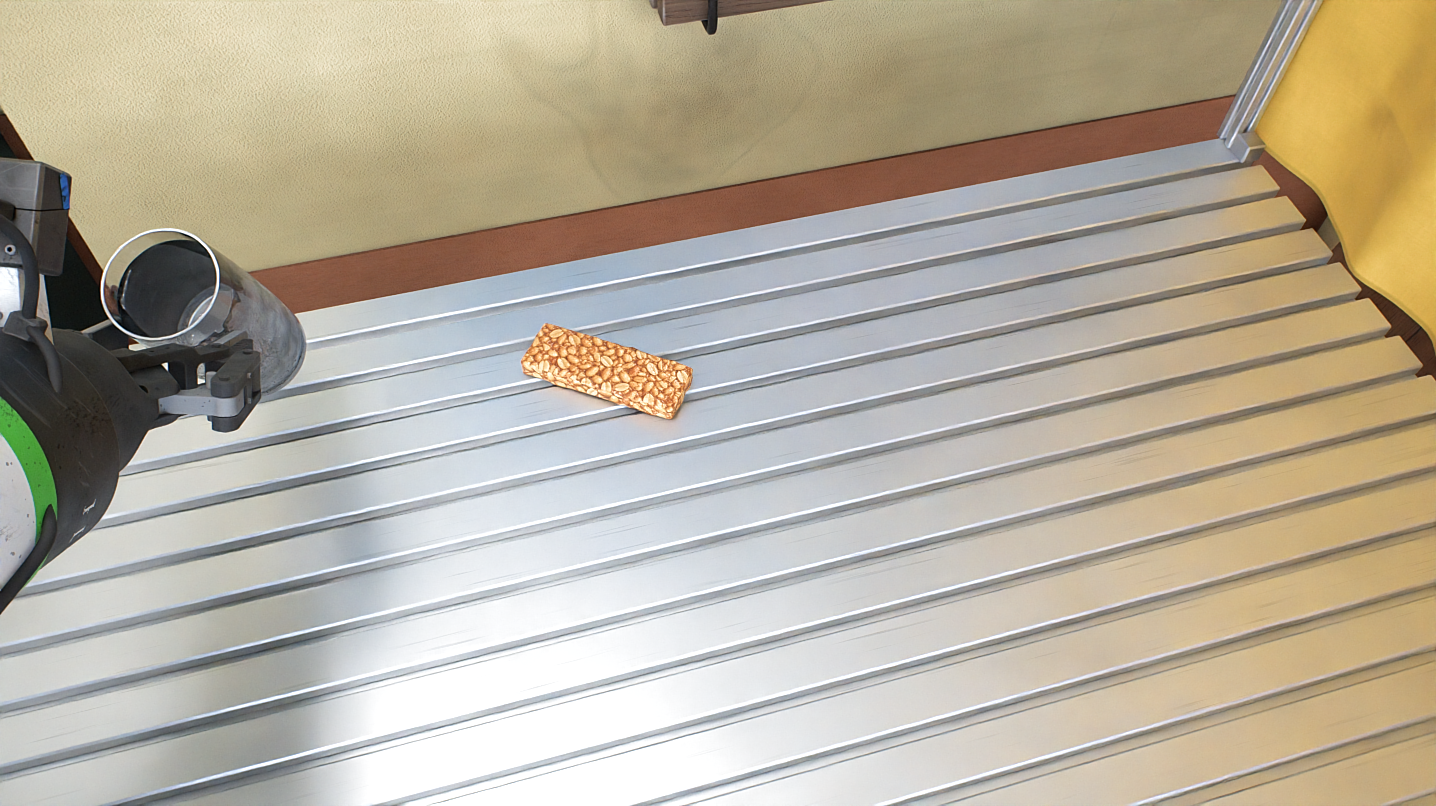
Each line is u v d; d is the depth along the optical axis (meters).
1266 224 0.929
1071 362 0.856
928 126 1.392
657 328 0.851
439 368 0.825
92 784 0.647
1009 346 0.849
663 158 1.315
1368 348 0.855
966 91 1.362
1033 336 0.855
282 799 0.644
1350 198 0.906
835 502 0.766
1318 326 0.867
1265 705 0.702
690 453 0.787
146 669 0.688
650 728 0.673
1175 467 0.789
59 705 0.673
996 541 0.751
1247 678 0.699
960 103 1.375
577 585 0.726
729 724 0.676
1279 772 0.678
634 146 1.288
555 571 0.732
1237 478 0.784
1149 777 0.662
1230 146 0.980
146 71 1.053
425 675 0.690
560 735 0.669
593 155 1.282
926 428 0.803
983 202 0.937
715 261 0.893
